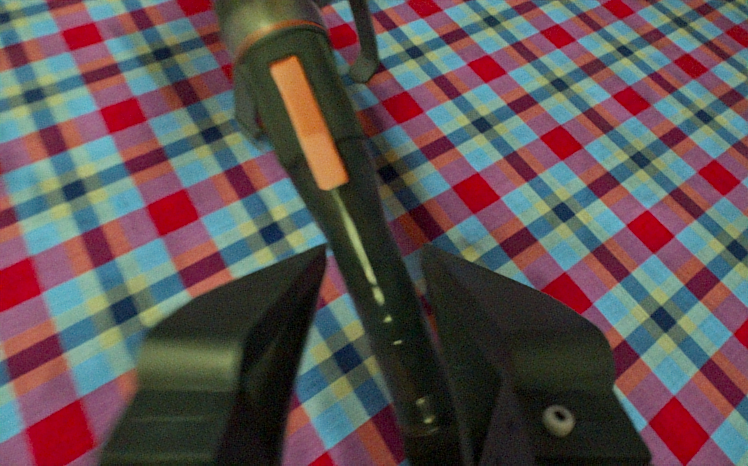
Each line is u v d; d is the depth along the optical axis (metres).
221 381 0.070
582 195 0.277
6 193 0.234
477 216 0.260
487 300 0.088
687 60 0.357
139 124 0.265
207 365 0.069
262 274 0.105
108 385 0.195
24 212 0.230
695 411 0.219
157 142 0.260
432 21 0.344
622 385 0.221
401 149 0.278
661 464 0.205
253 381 0.104
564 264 0.251
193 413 0.066
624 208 0.276
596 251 0.258
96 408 0.190
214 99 0.281
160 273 0.222
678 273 0.257
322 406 0.201
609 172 0.289
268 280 0.101
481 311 0.084
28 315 0.205
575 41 0.352
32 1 0.305
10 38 0.286
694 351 0.234
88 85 0.275
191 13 0.317
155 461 0.061
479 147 0.287
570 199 0.274
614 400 0.069
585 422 0.065
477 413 0.099
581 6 0.377
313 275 0.124
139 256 0.225
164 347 0.070
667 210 0.279
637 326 0.238
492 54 0.333
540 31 0.353
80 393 0.192
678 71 0.349
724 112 0.331
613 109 0.319
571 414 0.066
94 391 0.193
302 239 0.240
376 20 0.337
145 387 0.070
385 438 0.197
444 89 0.309
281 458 0.102
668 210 0.279
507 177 0.277
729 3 0.406
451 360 0.111
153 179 0.248
